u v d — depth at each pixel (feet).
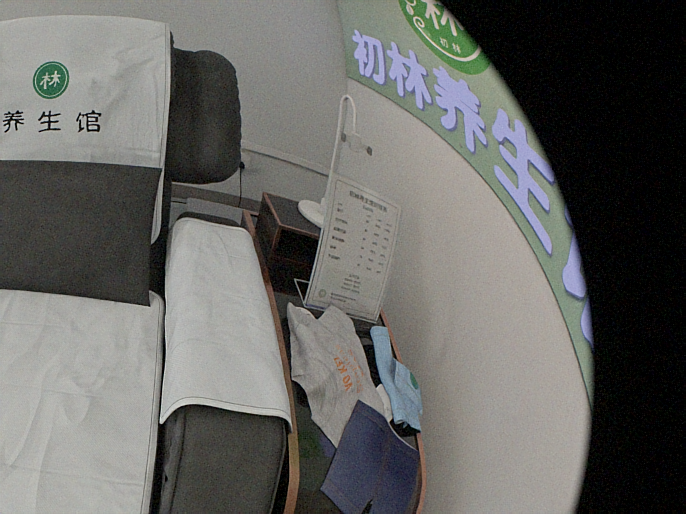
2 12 3.822
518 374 0.810
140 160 2.553
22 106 2.417
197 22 3.453
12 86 2.318
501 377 1.163
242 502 1.648
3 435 2.137
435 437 2.369
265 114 4.483
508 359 1.020
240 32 3.339
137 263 2.578
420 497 1.457
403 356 3.245
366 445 1.669
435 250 2.324
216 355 1.886
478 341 1.624
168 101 2.196
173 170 2.681
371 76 2.205
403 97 1.666
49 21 2.030
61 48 2.120
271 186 5.513
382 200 1.694
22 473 2.000
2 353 2.477
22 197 2.535
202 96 2.236
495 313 1.235
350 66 2.681
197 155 2.472
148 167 2.467
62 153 2.599
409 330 3.107
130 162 2.577
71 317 2.640
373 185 3.572
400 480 1.539
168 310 2.352
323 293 2.278
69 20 2.007
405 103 1.718
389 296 3.588
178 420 1.797
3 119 2.510
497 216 0.733
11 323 2.630
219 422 1.703
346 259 2.072
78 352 2.461
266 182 5.488
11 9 3.766
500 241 0.837
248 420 1.699
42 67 2.210
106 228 2.496
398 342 3.377
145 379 2.333
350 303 2.262
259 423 1.686
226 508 1.658
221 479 1.663
